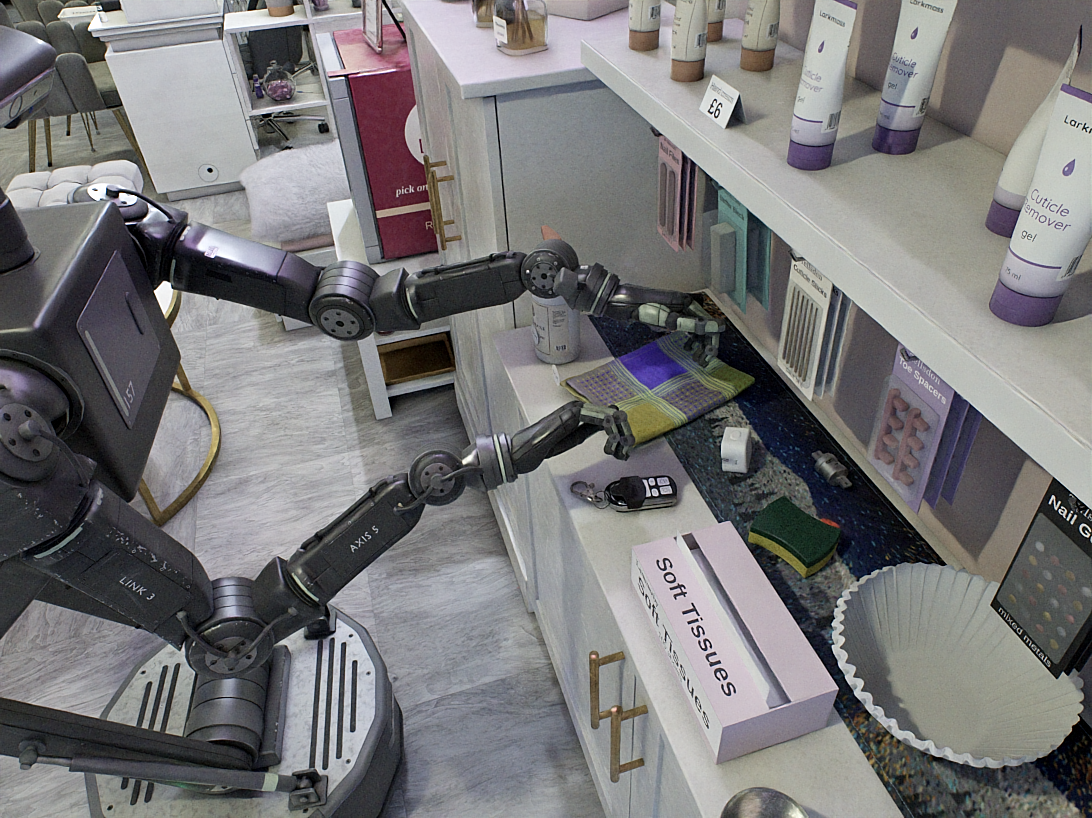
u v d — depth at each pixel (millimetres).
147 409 939
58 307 765
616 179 1231
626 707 1020
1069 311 527
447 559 1963
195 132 3477
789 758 746
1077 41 535
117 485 852
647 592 840
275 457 2277
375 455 2266
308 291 1063
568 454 1078
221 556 2002
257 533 2056
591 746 1423
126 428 876
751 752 752
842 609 764
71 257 823
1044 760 733
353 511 899
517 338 1294
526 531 1566
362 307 1057
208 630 842
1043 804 704
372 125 1962
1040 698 724
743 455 1000
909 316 543
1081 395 461
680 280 1388
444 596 1878
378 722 1376
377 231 2141
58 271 801
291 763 1325
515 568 1882
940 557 917
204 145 3520
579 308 1013
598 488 1026
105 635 1834
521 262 1012
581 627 1254
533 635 1785
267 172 2728
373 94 1919
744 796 678
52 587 1282
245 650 850
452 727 1625
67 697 1715
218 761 1222
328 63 1971
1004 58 699
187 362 2658
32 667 1777
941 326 521
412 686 1700
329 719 1382
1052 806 702
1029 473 778
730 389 1140
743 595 806
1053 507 591
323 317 1066
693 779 735
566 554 1238
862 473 1025
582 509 999
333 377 2559
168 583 805
